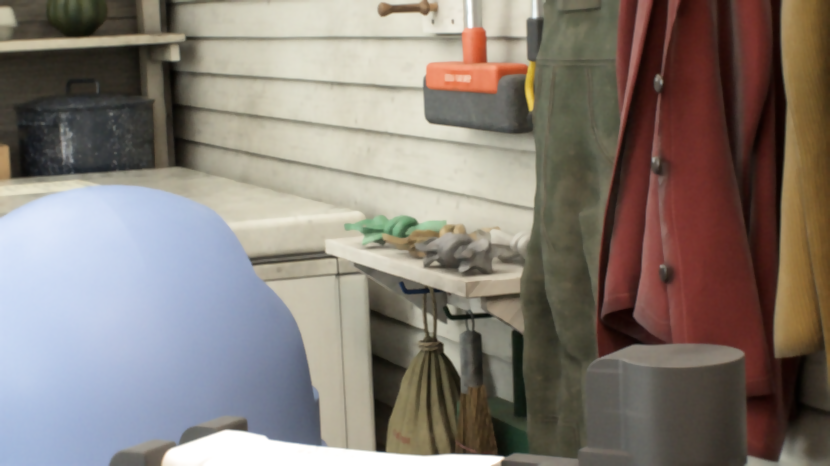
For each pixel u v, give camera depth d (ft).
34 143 12.992
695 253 6.061
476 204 9.023
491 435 8.114
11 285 6.562
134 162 13.091
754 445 6.174
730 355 2.923
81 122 12.876
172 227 6.767
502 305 7.625
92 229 6.676
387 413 10.417
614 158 6.749
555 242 6.996
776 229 6.190
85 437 6.408
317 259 9.594
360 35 10.240
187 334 6.521
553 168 6.967
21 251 6.649
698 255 6.059
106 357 6.420
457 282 7.595
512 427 8.067
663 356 2.938
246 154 12.530
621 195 6.340
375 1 10.035
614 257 6.344
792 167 5.660
